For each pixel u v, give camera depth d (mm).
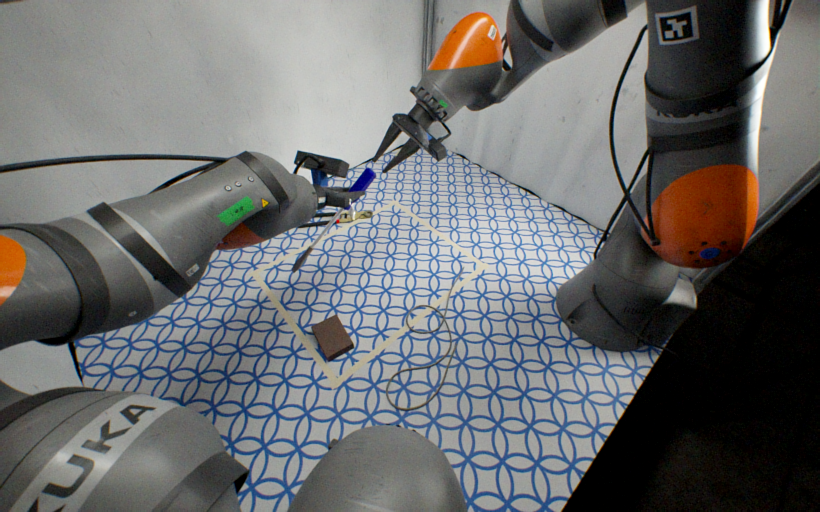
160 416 253
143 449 227
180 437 247
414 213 1160
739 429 1409
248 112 972
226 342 810
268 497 600
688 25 380
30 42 637
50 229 312
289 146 1118
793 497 1248
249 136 1013
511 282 953
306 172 1221
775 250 2159
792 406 1478
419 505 246
